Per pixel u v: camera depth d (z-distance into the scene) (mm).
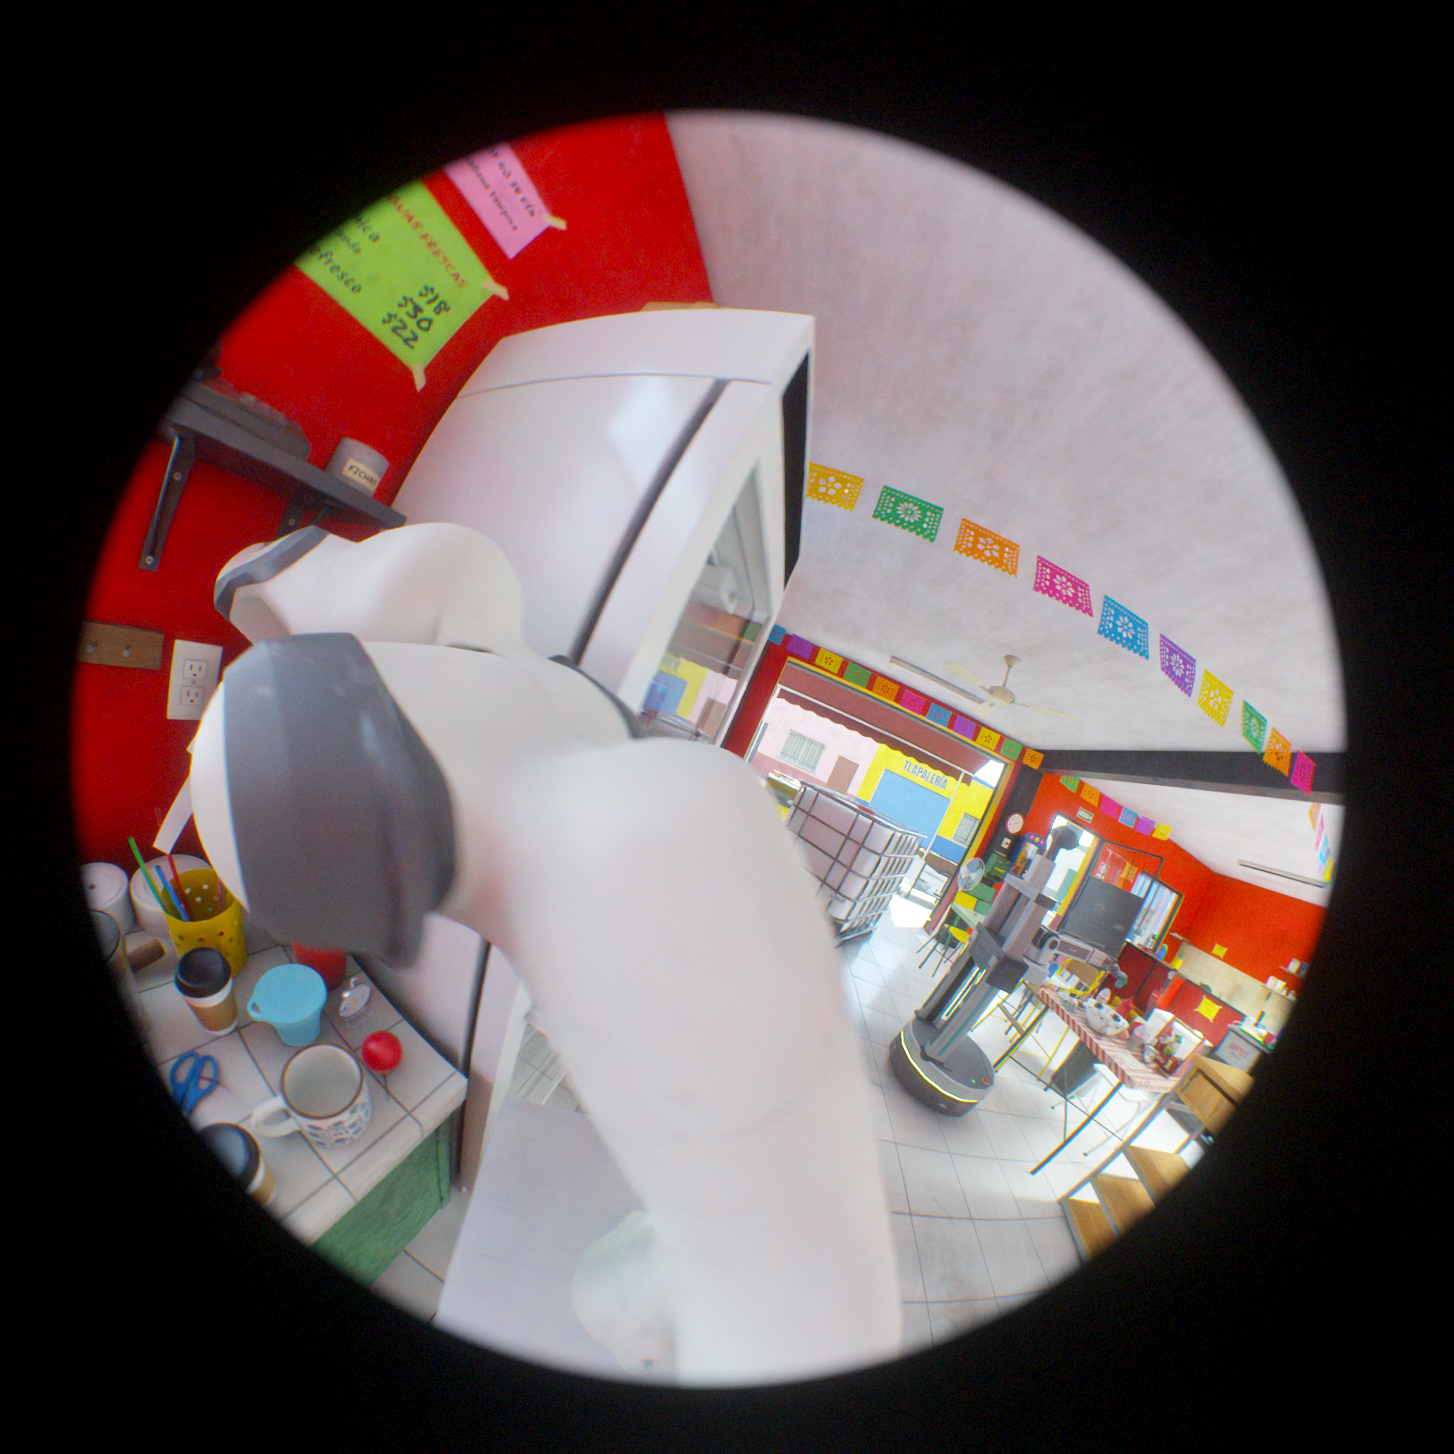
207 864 231
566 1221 188
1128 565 777
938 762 4692
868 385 799
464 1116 360
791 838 102
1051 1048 1705
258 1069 131
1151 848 2797
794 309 619
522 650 169
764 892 79
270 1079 134
